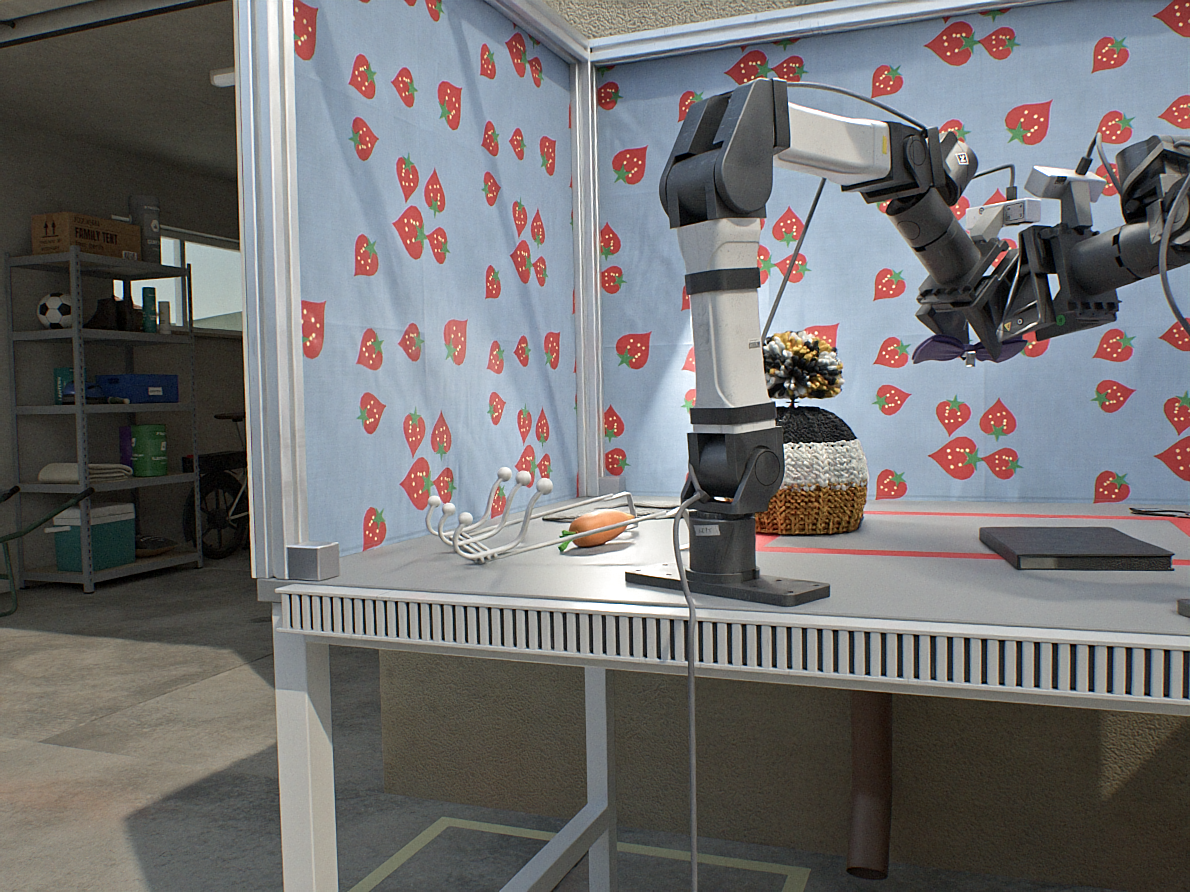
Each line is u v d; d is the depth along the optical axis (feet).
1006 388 5.341
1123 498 5.157
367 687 11.386
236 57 3.406
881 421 5.590
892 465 5.580
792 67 5.670
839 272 5.633
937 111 5.397
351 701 10.859
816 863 6.871
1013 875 6.585
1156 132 5.015
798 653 2.696
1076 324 3.519
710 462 3.110
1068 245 3.321
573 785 7.671
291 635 3.482
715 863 6.904
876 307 5.569
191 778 8.666
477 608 3.064
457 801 8.036
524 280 5.460
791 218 5.717
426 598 3.123
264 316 3.451
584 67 5.996
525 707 7.780
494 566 3.641
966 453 5.432
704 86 5.864
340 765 8.934
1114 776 6.342
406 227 4.374
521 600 3.064
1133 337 5.103
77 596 17.188
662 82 5.956
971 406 5.411
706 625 2.787
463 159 4.839
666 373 6.039
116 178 20.078
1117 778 6.337
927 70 5.405
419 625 3.144
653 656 2.850
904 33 5.438
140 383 18.838
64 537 17.809
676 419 6.031
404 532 4.357
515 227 5.359
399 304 4.323
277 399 3.412
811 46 5.625
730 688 7.200
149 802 8.144
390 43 4.255
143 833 7.546
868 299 5.582
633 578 3.252
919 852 6.792
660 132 5.977
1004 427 5.354
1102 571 3.273
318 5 3.801
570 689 7.639
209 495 22.563
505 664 7.822
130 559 18.617
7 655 13.108
